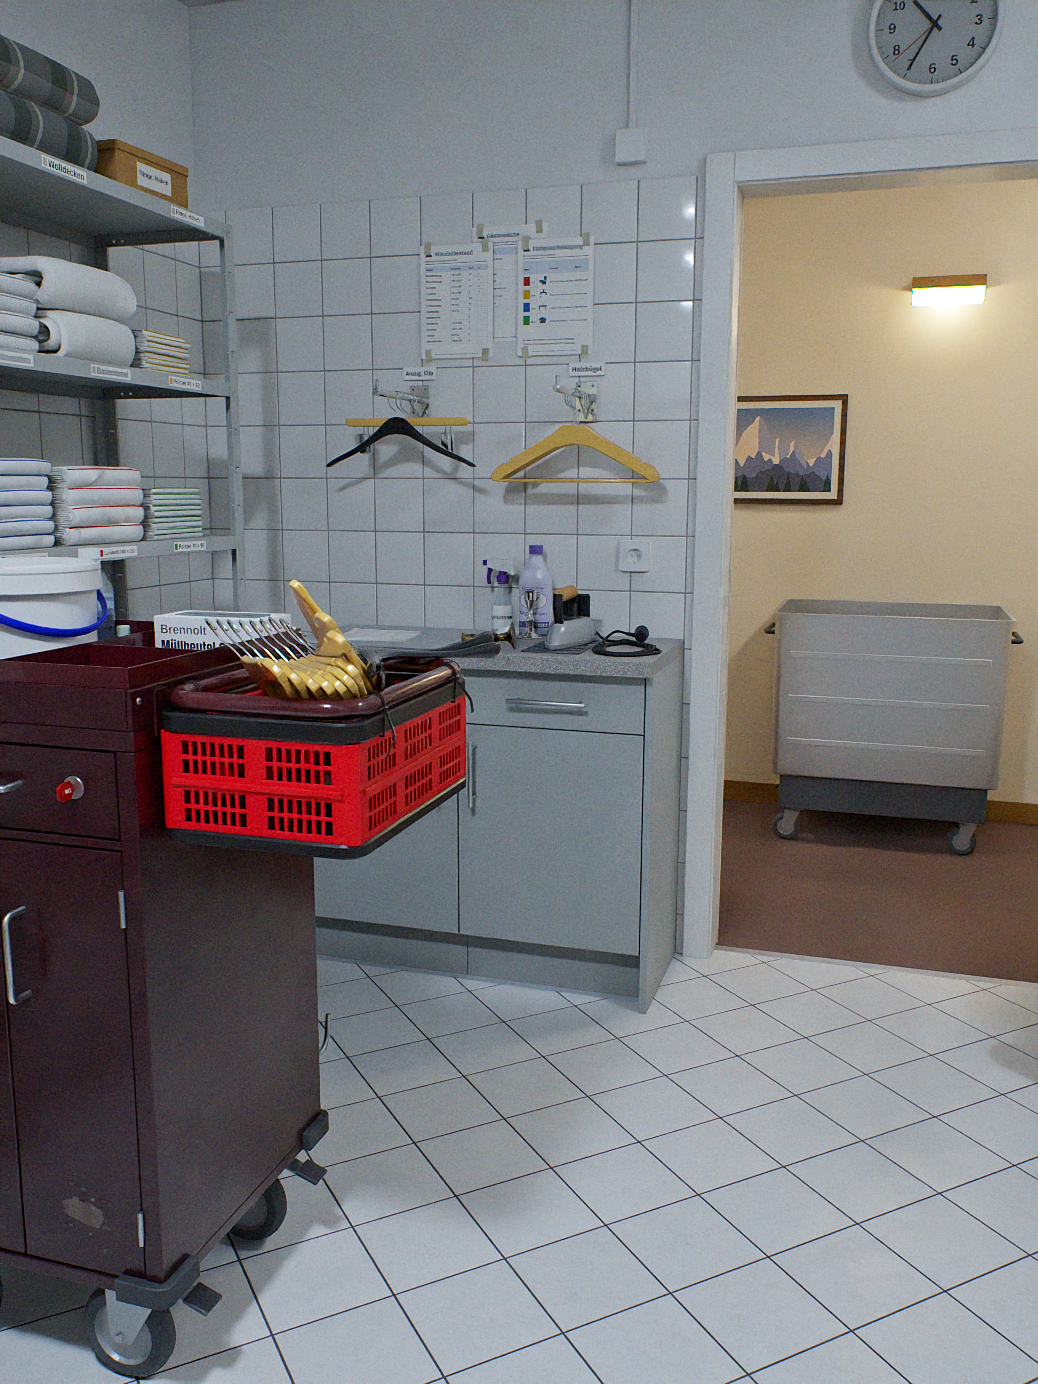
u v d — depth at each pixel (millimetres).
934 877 4005
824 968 3244
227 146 3355
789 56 2876
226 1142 1762
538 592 3206
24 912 1587
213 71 3330
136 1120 1592
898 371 4531
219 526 3558
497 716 2943
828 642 4207
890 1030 2875
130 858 1518
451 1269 1992
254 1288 1942
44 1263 1682
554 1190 2216
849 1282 1963
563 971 3076
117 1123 1601
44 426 2851
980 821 4179
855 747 4241
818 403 4620
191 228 2867
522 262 3143
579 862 2942
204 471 3519
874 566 4677
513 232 3141
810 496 4690
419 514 3358
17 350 2184
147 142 3181
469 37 3100
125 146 2570
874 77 2828
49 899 1572
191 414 3438
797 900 3777
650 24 2960
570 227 3096
